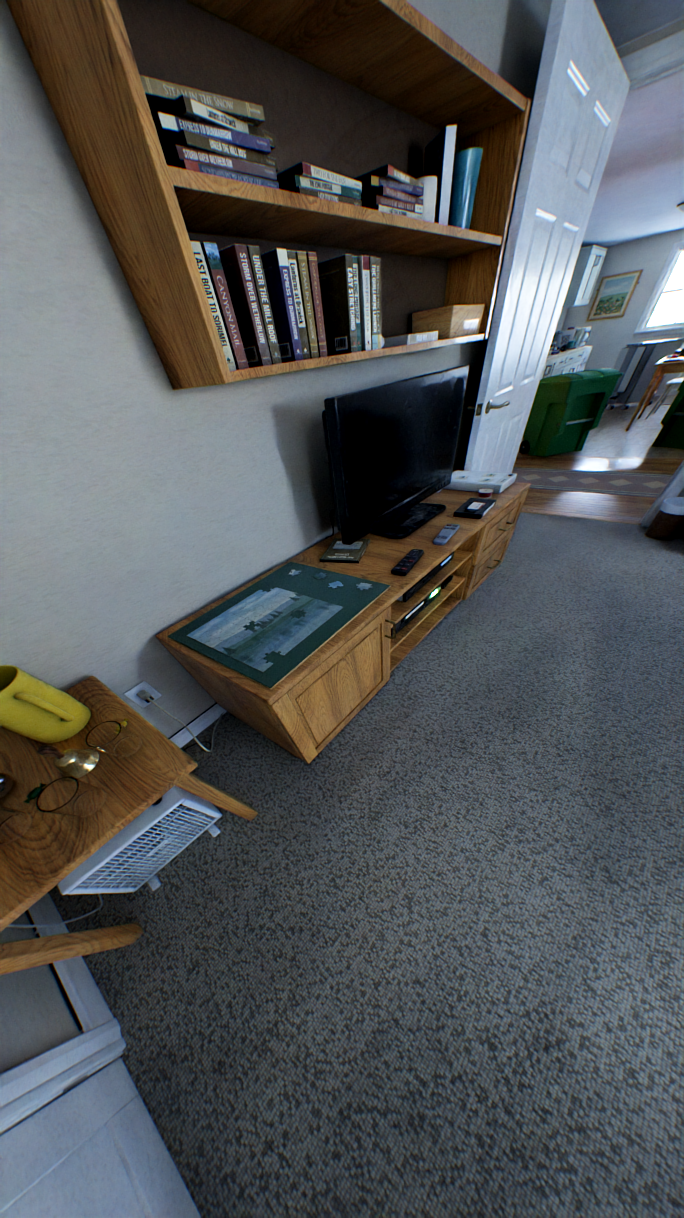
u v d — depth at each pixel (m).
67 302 0.556
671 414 3.159
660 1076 0.619
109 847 0.783
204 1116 0.642
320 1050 0.687
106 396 0.649
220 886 0.926
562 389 3.087
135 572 0.852
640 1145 0.570
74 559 0.738
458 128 0.898
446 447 1.337
